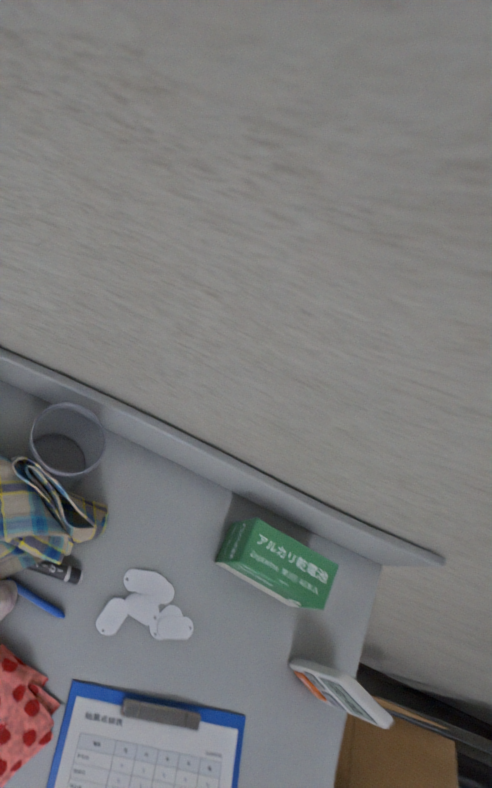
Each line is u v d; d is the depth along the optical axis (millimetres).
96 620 445
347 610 451
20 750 394
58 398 483
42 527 393
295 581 406
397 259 192
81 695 425
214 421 397
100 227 251
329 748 416
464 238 178
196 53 160
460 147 158
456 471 300
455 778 761
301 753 414
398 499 360
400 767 825
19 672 408
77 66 178
